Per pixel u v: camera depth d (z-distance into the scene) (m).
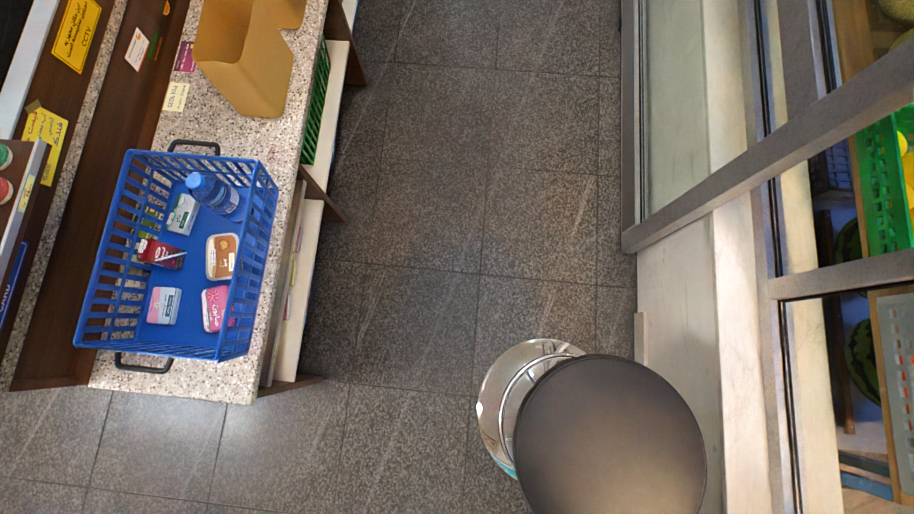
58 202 0.971
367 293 1.785
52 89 0.936
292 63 1.234
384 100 1.986
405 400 1.684
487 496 1.596
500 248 1.809
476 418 1.659
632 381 1.005
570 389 1.005
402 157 1.918
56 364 1.015
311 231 1.545
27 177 0.801
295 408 1.691
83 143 1.021
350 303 1.777
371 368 1.715
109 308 1.101
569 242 1.804
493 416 1.638
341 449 1.653
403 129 1.949
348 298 1.782
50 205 0.954
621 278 1.762
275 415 1.688
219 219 1.140
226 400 1.039
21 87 0.877
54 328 1.003
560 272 1.776
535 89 1.972
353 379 1.708
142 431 1.691
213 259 1.064
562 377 1.014
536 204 1.847
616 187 1.852
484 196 1.863
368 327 1.753
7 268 0.779
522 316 1.742
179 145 1.199
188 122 1.215
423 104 1.974
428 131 1.942
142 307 1.085
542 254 1.796
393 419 1.669
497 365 1.688
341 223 1.858
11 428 1.711
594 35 2.025
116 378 1.060
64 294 1.021
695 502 0.946
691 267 1.349
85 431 1.698
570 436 0.979
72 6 0.965
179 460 1.662
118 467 1.664
